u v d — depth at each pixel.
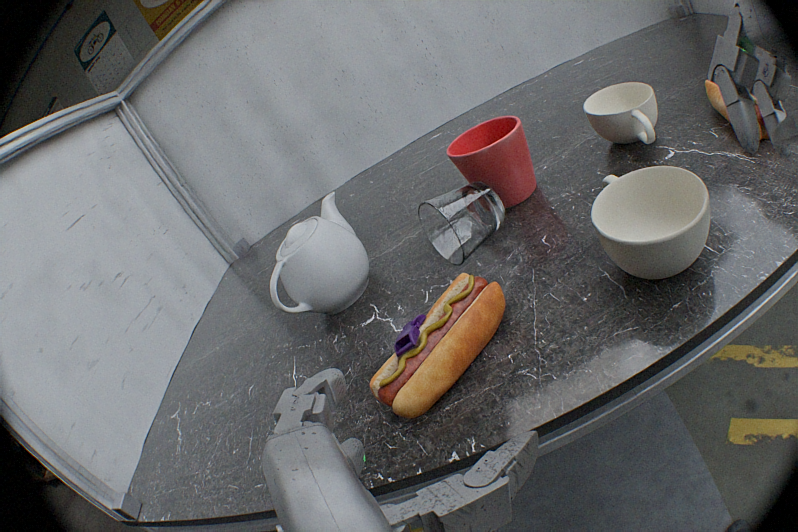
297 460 0.143
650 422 0.868
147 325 0.740
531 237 0.449
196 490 0.397
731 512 0.518
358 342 0.476
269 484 0.140
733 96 0.169
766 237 0.242
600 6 0.859
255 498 0.345
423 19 0.884
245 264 1.039
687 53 0.601
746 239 0.257
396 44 0.917
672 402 0.866
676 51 0.637
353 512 0.122
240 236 1.149
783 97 0.167
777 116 0.172
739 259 0.251
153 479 0.462
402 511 0.140
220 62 0.891
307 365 0.495
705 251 0.283
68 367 0.490
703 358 0.270
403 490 0.334
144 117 0.928
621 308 0.302
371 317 0.503
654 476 0.743
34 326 0.446
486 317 0.347
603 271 0.346
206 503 0.369
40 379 0.411
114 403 0.557
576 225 0.419
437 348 0.332
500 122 0.530
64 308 0.530
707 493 0.605
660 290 0.289
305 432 0.163
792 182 0.249
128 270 0.750
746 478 0.552
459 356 0.332
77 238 0.625
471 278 0.367
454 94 0.991
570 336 0.314
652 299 0.288
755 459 0.569
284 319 0.636
